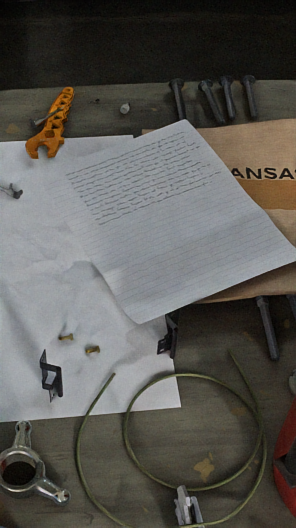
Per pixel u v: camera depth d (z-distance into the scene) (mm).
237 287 860
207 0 2608
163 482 725
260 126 1007
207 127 1043
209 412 779
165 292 859
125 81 2296
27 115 1034
